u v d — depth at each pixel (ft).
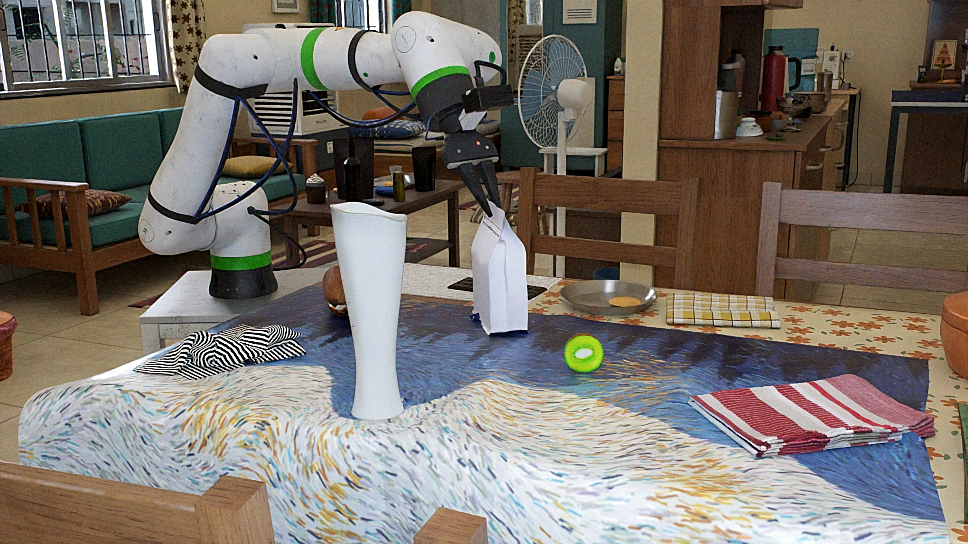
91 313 13.711
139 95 17.970
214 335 4.523
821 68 23.896
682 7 9.792
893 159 18.842
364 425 3.722
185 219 6.286
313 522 3.708
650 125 10.147
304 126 19.047
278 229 6.935
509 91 4.793
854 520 2.966
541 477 3.324
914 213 6.157
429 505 3.497
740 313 4.964
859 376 4.224
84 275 13.555
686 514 3.110
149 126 17.018
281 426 3.774
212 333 4.544
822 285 14.872
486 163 5.009
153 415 4.012
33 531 2.452
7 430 9.816
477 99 4.699
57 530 2.418
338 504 3.666
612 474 3.278
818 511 3.020
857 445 3.516
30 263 14.000
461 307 5.333
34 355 12.081
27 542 2.477
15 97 15.497
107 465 4.163
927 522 2.957
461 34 5.200
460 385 4.155
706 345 4.638
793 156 9.690
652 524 3.144
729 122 10.085
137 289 15.118
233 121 5.900
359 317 3.697
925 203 6.127
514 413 3.844
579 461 3.381
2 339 11.067
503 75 4.959
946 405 3.905
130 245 14.326
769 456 3.445
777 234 6.469
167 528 2.275
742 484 3.219
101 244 13.885
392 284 3.677
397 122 22.637
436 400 3.992
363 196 14.298
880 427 3.549
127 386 4.156
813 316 5.104
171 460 3.991
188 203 6.222
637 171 10.324
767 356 4.489
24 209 14.061
